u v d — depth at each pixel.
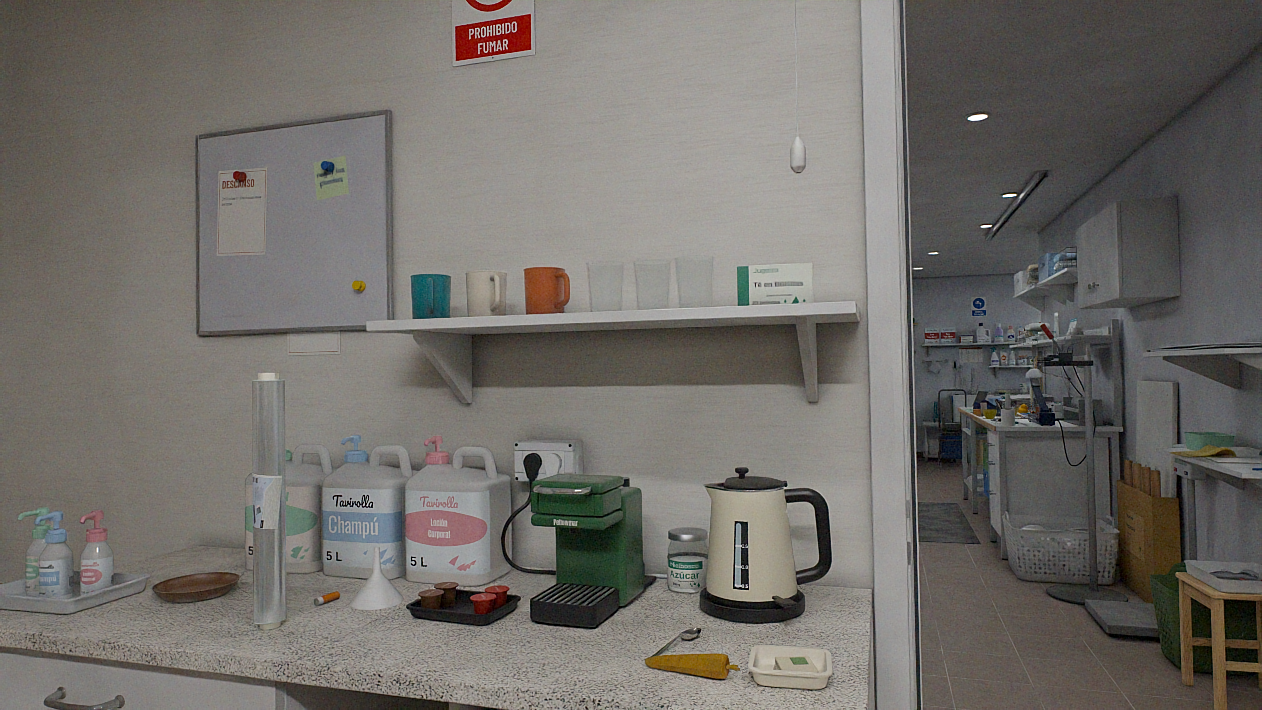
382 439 1.798
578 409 1.655
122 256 2.043
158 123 2.014
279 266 1.881
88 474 2.066
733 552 1.310
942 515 6.880
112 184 2.057
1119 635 3.751
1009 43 3.128
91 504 2.061
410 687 1.080
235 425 1.924
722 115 1.573
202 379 1.957
